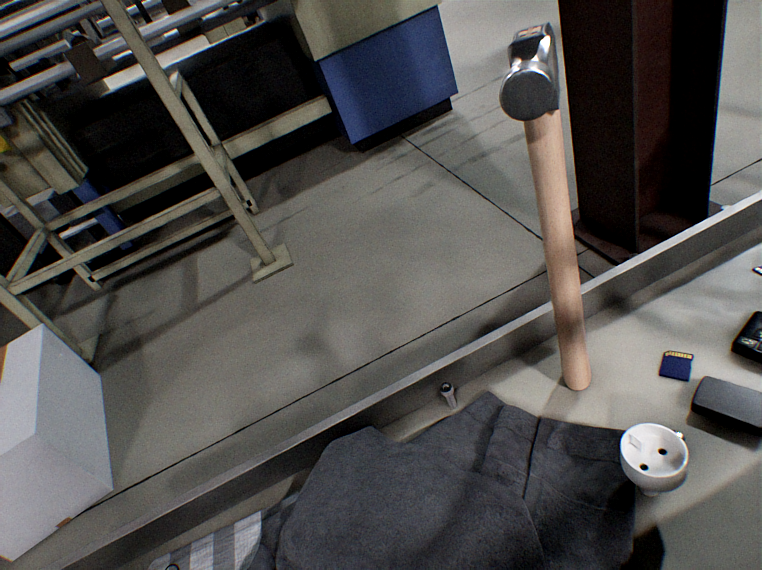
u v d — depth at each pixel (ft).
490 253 5.363
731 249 1.748
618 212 4.485
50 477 4.194
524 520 1.153
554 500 1.236
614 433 1.340
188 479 4.356
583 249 4.911
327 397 4.547
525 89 0.817
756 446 1.237
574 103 4.327
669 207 4.860
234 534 1.536
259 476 1.589
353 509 1.273
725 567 1.075
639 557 1.142
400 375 4.451
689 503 1.191
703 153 4.250
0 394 4.639
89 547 1.533
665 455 1.146
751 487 1.173
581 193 4.921
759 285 1.595
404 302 5.219
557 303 1.306
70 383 5.186
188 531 1.611
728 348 1.464
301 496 1.352
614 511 1.190
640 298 1.717
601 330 1.669
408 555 1.156
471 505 1.208
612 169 4.267
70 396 4.990
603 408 1.452
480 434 1.488
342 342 5.063
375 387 4.442
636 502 1.232
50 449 4.098
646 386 1.459
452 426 1.531
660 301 1.679
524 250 5.208
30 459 4.042
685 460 1.080
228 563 1.468
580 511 1.231
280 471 1.610
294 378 4.893
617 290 1.703
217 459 4.420
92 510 4.458
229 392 5.061
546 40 0.875
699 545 1.121
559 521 1.200
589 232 4.977
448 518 1.223
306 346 5.208
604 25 3.555
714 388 1.344
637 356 1.546
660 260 1.696
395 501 1.281
